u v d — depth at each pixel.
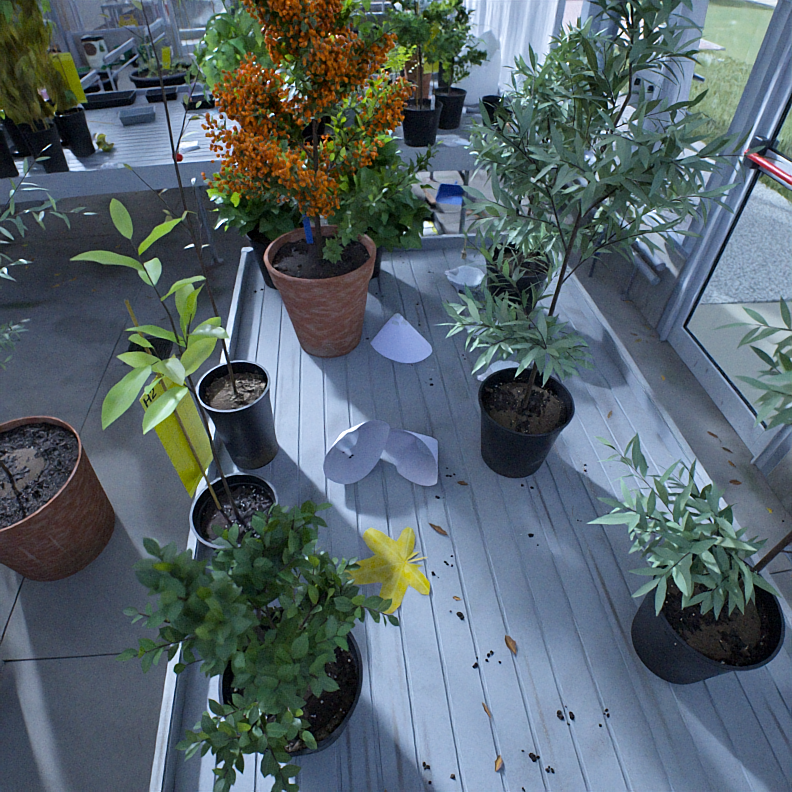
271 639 0.519
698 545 0.573
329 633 0.483
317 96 0.970
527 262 1.528
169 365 0.621
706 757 0.775
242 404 1.062
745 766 0.762
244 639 0.419
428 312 1.634
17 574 1.785
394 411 1.329
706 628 0.767
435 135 2.685
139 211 3.884
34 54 2.293
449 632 0.932
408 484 1.167
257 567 0.504
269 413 1.122
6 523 1.498
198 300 3.004
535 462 1.129
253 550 0.513
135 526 1.933
